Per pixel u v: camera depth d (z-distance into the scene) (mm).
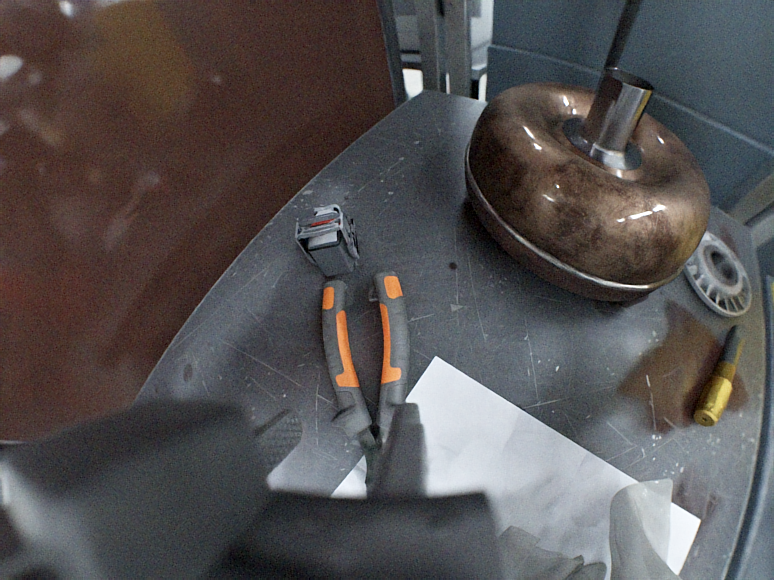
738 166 178
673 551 87
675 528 94
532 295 207
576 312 192
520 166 148
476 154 188
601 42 222
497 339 200
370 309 233
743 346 114
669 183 110
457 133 316
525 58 323
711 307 143
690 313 156
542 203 145
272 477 189
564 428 159
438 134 321
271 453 106
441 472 168
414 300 228
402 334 192
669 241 105
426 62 403
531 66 329
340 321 206
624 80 108
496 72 384
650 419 138
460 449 172
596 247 132
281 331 243
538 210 149
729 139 169
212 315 270
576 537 120
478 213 214
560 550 119
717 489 92
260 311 257
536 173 141
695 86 168
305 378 219
